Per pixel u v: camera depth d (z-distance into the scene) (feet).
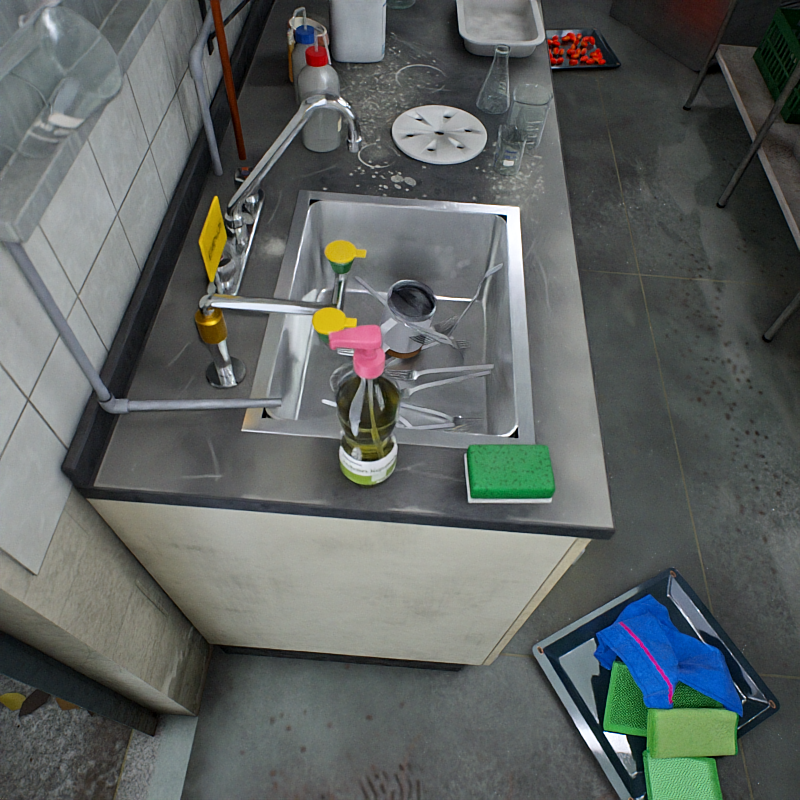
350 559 3.012
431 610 3.627
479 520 2.533
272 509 2.574
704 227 8.159
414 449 2.700
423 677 4.939
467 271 3.961
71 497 2.566
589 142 9.107
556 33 10.790
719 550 5.653
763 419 6.486
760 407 6.571
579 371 2.981
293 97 4.168
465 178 3.767
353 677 4.916
